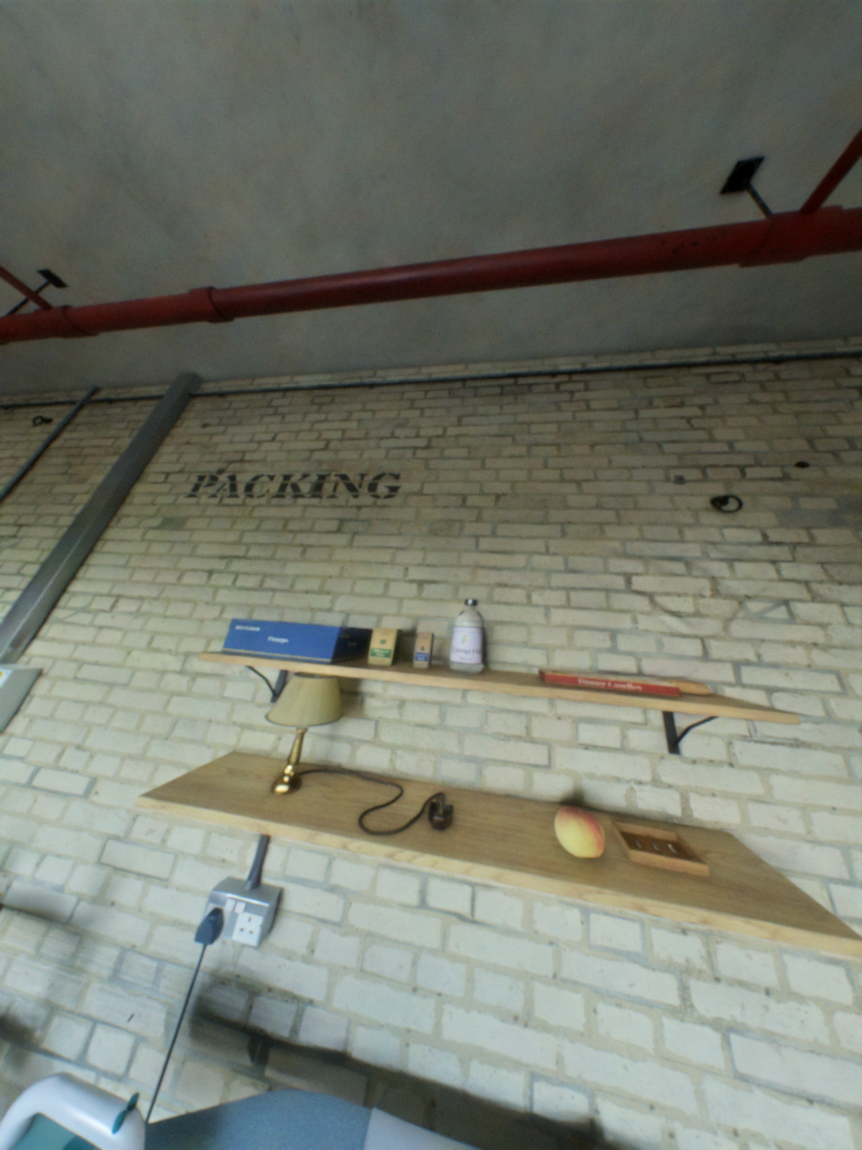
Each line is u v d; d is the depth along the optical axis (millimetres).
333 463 1201
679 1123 483
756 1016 515
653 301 1060
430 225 907
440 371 1357
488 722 752
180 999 620
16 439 1591
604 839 506
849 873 571
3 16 633
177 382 1519
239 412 1427
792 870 582
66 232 993
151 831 752
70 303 1228
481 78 661
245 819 537
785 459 948
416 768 732
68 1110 393
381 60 649
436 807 582
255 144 778
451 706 781
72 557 1126
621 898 435
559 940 584
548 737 722
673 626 787
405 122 726
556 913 599
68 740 877
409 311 1157
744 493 917
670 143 727
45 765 855
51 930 697
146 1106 564
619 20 588
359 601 936
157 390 1611
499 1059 533
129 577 1100
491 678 627
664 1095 494
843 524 842
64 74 697
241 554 1073
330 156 788
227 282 1105
